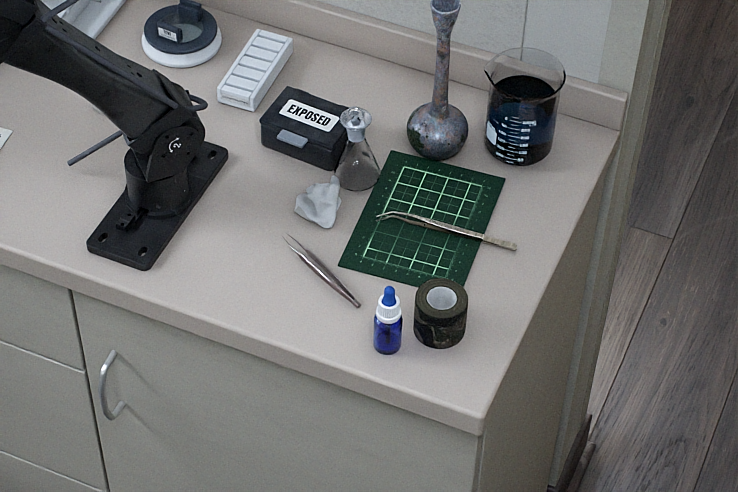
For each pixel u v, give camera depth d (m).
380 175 1.767
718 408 2.628
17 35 1.450
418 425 1.640
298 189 1.754
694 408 2.627
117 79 1.549
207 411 1.790
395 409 1.637
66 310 1.760
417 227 1.717
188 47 1.869
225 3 1.934
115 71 1.517
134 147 1.620
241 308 1.641
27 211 1.724
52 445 2.000
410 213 1.730
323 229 1.716
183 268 1.675
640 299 2.778
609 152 1.804
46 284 1.738
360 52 1.901
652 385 2.656
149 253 1.674
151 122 1.603
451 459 1.660
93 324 1.758
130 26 1.926
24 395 1.937
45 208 1.727
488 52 1.834
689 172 2.984
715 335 2.729
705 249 2.858
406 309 1.645
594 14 1.739
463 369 1.596
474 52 1.833
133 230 1.695
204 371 1.733
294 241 1.703
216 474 1.883
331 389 1.658
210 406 1.780
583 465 2.536
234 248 1.695
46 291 1.749
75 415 1.921
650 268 2.826
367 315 1.639
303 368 1.622
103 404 1.794
